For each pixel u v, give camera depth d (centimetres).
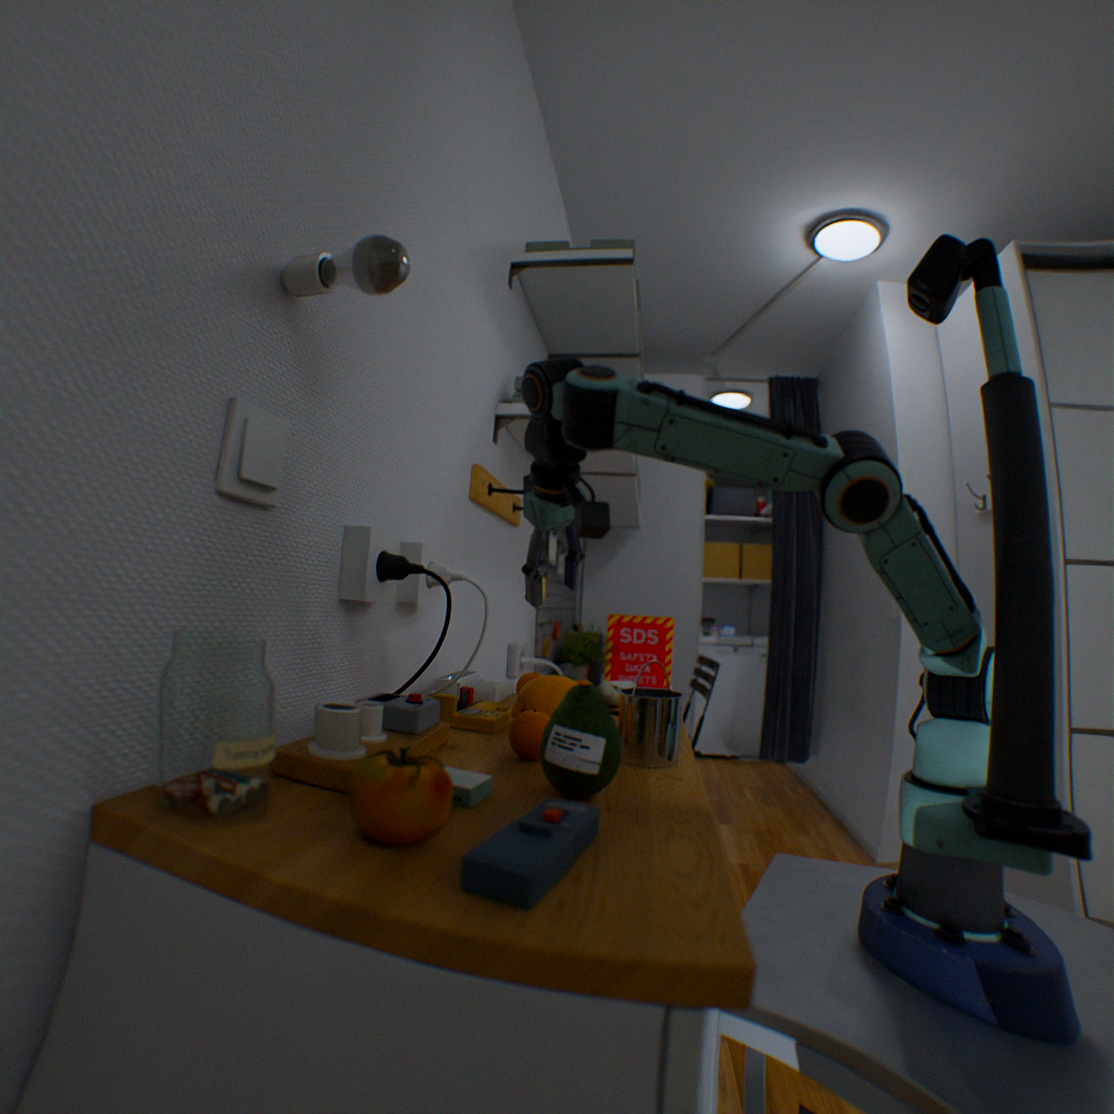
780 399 332.9
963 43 112.5
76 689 28.8
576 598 265.1
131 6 28.9
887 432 222.7
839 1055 34.8
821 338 287.7
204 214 37.6
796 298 252.1
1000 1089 33.1
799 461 40.6
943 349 209.3
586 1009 21.2
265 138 42.9
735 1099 85.7
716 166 173.3
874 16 108.8
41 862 26.0
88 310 28.6
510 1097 21.0
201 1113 23.5
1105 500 140.1
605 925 24.4
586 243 228.9
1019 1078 34.0
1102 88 121.6
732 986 20.3
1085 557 138.9
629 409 41.4
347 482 65.5
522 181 140.0
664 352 329.7
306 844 29.9
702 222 206.2
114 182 28.9
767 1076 90.5
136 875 26.5
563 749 43.4
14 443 24.7
